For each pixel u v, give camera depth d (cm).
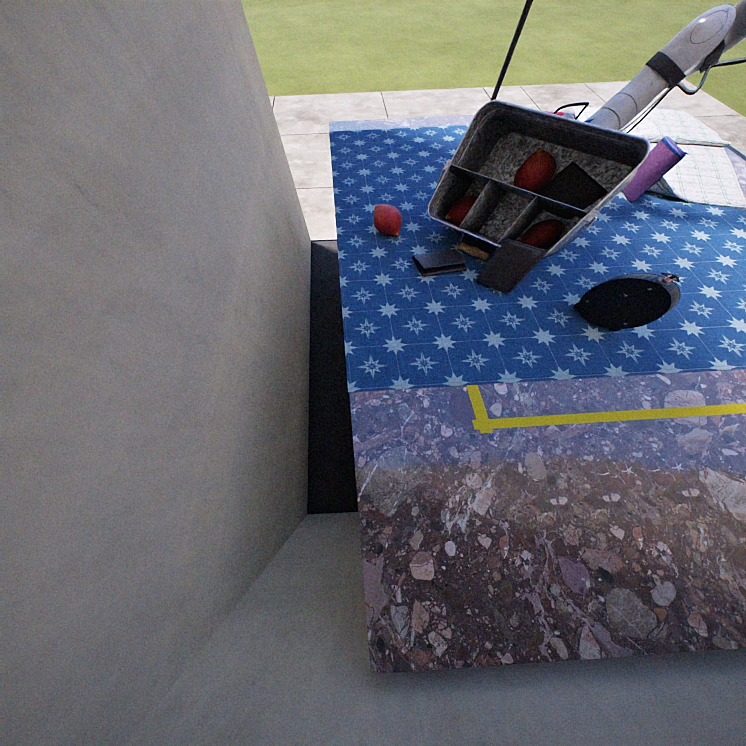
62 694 20.9
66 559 22.0
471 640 30.3
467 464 38.9
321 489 106.1
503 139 50.0
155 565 30.7
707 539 34.3
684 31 39.2
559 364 45.9
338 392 124.8
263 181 83.6
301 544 72.5
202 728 26.7
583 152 45.1
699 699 27.0
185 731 26.5
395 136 82.8
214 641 38.4
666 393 43.4
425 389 44.4
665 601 31.6
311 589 50.5
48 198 23.0
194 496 38.4
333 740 25.0
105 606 24.8
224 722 27.2
